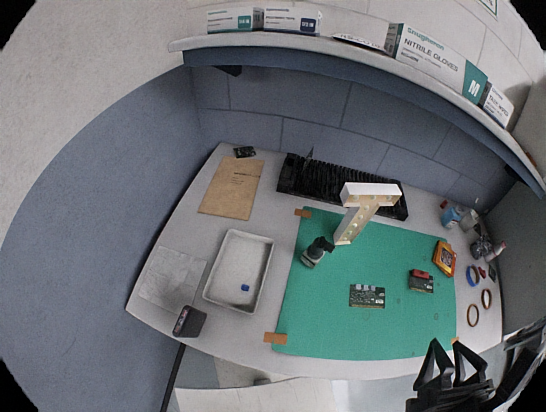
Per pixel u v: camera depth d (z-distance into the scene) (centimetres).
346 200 36.2
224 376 85.0
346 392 78.6
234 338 36.7
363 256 50.3
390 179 66.8
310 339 37.0
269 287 44.8
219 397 32.5
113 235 41.1
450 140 48.8
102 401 20.8
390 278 46.1
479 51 19.4
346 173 66.9
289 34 25.3
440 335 33.3
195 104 66.2
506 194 45.8
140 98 39.1
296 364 33.4
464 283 42.5
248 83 57.1
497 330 25.9
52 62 10.1
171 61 44.0
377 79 26.1
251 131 72.7
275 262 48.9
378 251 51.3
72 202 26.5
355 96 51.7
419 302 40.9
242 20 26.7
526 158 16.1
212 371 87.0
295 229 55.2
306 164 64.6
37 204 16.9
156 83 42.5
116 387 31.2
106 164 35.0
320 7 32.5
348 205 37.9
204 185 63.8
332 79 49.7
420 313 38.8
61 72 13.6
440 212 62.1
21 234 12.6
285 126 67.6
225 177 66.0
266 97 60.0
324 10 33.0
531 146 18.1
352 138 63.9
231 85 58.6
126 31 23.3
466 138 44.6
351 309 41.3
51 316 17.0
